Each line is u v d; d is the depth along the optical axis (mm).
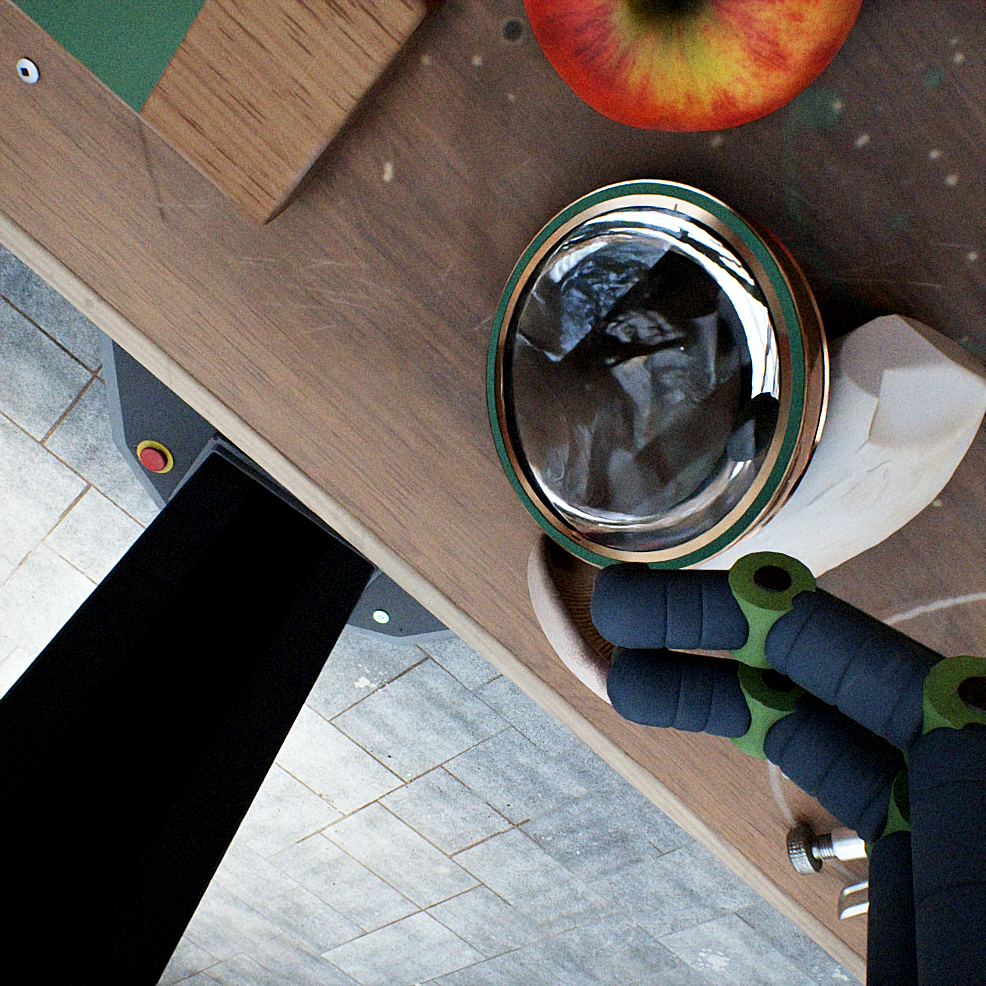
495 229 272
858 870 387
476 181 266
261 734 988
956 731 144
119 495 1654
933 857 132
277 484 1194
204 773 928
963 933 122
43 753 851
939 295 254
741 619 168
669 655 179
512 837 1938
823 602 165
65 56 273
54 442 1620
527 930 2113
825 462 237
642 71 186
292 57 238
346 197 277
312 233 286
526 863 1976
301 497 346
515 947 2162
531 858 1963
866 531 246
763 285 215
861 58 228
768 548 261
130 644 959
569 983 2194
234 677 1007
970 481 282
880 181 242
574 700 370
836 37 184
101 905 808
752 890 1857
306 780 1991
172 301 311
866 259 253
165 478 1242
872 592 311
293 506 1193
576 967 2150
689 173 251
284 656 1060
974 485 282
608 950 2084
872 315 261
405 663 1725
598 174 257
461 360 298
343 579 1175
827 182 245
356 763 1920
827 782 165
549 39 191
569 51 190
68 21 246
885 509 239
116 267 308
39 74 277
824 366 220
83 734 881
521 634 357
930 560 300
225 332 313
